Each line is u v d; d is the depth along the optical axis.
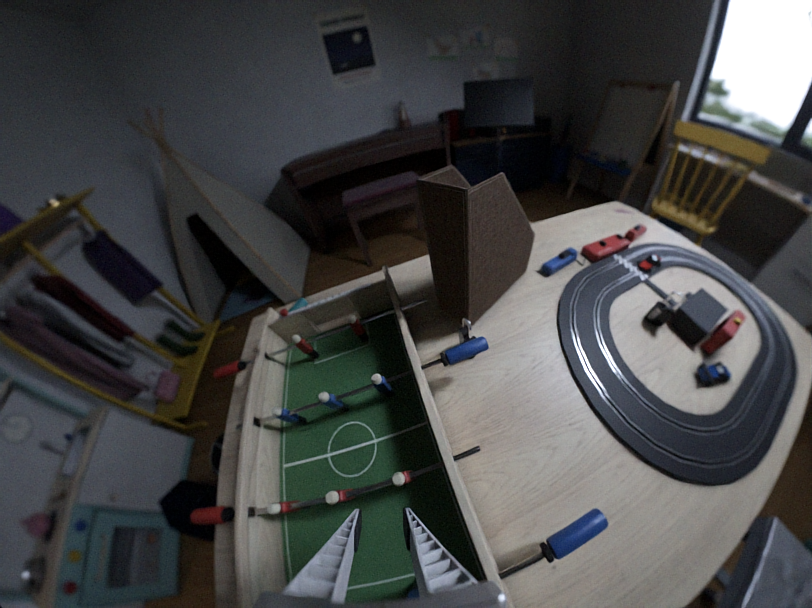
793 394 0.175
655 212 0.947
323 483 0.266
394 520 0.228
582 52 1.403
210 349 1.259
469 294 0.372
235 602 0.147
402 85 1.485
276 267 1.378
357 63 1.266
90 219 0.514
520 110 1.148
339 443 0.307
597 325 0.403
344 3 0.929
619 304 0.435
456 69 1.491
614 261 0.522
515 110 1.156
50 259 0.378
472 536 0.159
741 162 0.736
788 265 0.477
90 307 0.450
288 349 0.377
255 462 0.243
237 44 0.867
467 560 0.186
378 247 1.780
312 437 0.316
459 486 0.194
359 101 1.478
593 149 1.545
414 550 0.082
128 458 0.444
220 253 1.640
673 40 0.721
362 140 1.459
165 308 1.086
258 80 1.098
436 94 1.610
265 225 1.485
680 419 0.245
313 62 1.160
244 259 1.246
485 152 1.759
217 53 0.845
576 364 0.358
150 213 1.046
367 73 1.342
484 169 1.883
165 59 0.688
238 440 0.341
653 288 0.439
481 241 0.311
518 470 0.271
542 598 0.152
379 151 1.446
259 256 1.268
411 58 1.347
